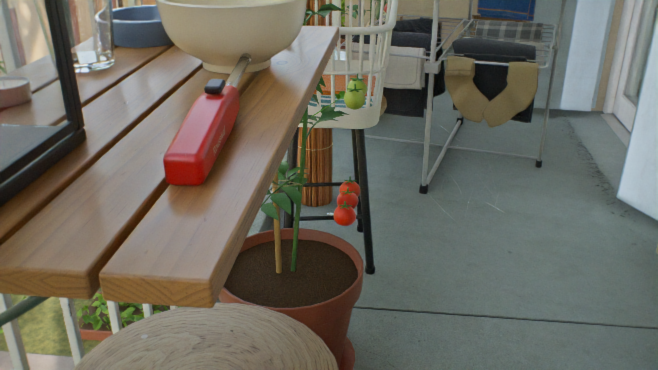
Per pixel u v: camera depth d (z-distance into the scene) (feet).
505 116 6.347
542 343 4.643
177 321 2.541
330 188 6.627
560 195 6.841
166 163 1.164
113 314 3.119
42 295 0.955
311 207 6.597
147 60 2.053
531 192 6.909
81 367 2.300
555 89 9.049
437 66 6.223
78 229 1.042
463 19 8.107
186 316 2.570
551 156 7.817
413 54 6.607
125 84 1.794
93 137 1.420
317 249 4.383
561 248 5.849
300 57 2.069
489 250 5.820
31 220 1.070
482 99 6.415
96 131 1.454
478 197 6.801
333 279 4.054
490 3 6.456
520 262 5.635
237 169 1.260
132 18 2.396
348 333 4.750
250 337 2.450
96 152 1.344
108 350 2.383
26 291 0.955
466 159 7.737
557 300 5.121
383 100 5.121
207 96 1.401
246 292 3.922
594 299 5.133
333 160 7.715
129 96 1.693
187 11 1.716
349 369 4.312
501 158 7.763
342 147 8.094
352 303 3.915
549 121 8.964
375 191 6.937
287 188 3.624
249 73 1.896
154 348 2.393
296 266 4.181
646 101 6.042
